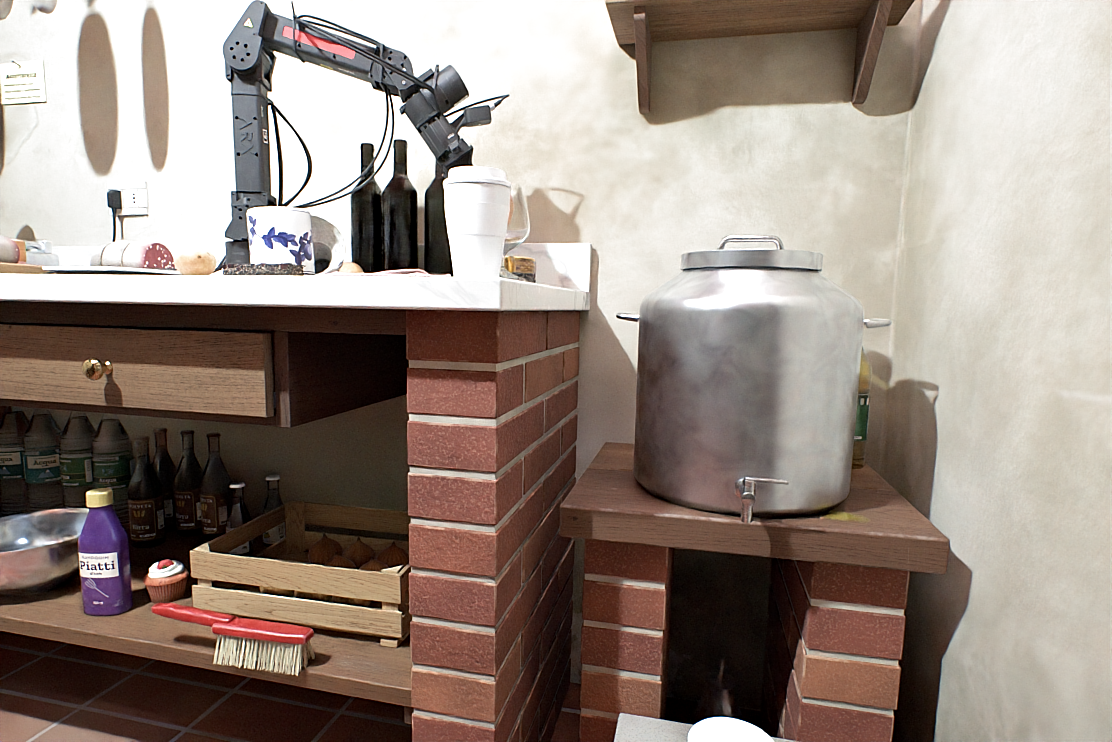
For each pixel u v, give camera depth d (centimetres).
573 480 135.0
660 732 87.8
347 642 103.9
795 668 96.1
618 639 95.9
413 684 87.9
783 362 83.2
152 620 109.0
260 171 106.7
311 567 103.5
